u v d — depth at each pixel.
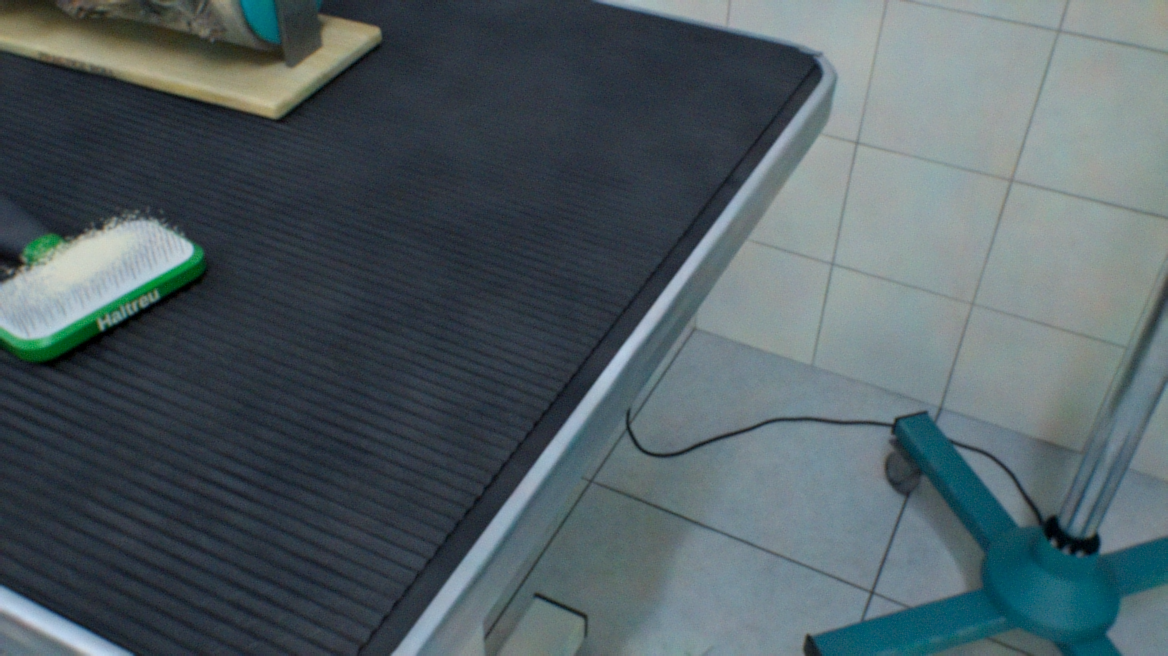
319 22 0.758
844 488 1.530
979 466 1.571
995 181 1.417
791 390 1.682
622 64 0.751
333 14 0.801
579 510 1.485
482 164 0.647
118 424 0.477
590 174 0.642
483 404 0.490
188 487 0.451
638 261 0.578
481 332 0.528
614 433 1.600
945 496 1.383
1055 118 1.338
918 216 1.493
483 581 0.425
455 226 0.597
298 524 0.435
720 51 0.773
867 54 1.396
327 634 0.397
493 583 0.438
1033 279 1.472
